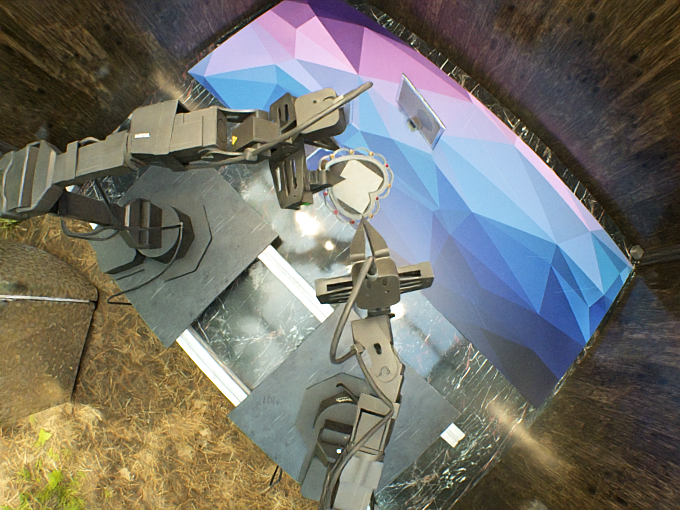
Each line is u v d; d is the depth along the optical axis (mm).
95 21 611
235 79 930
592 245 858
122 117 900
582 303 833
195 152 359
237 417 748
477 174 886
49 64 601
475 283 842
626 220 824
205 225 809
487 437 783
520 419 789
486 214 869
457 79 936
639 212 761
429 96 922
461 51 881
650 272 784
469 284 841
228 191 831
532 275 845
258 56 943
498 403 797
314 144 506
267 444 739
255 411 751
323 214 870
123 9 640
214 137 347
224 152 361
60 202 474
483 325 826
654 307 681
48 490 1400
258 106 915
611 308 833
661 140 577
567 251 855
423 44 956
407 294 840
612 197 817
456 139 901
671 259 727
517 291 839
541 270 847
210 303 790
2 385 1036
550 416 749
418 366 814
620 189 772
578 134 772
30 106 630
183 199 819
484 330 824
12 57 544
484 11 705
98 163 364
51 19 546
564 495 518
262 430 744
